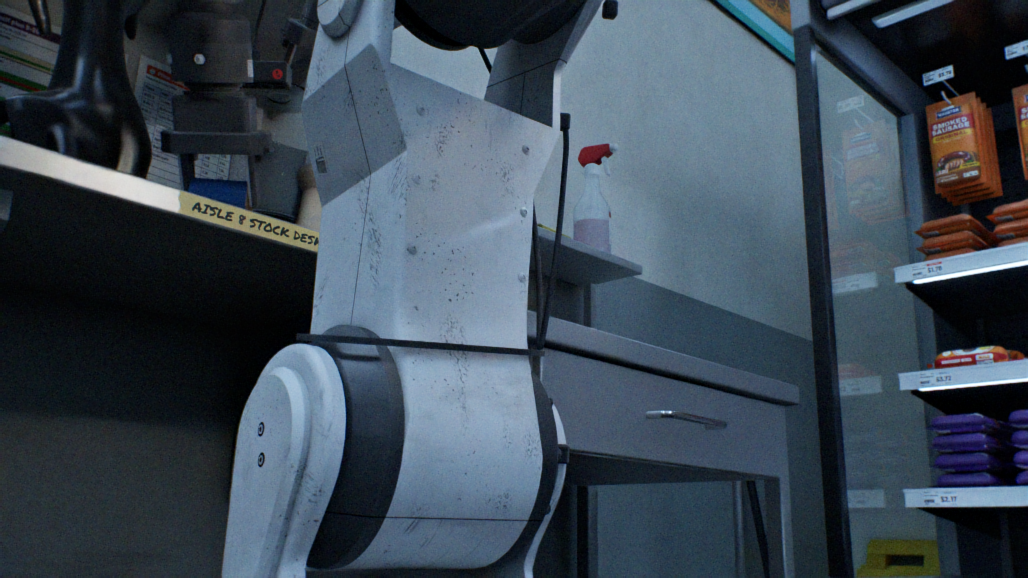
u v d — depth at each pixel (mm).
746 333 2671
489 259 586
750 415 1573
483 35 639
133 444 1323
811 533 2749
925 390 2171
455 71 1952
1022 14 2228
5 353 1221
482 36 640
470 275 574
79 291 1262
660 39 2595
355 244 589
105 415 1302
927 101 2618
